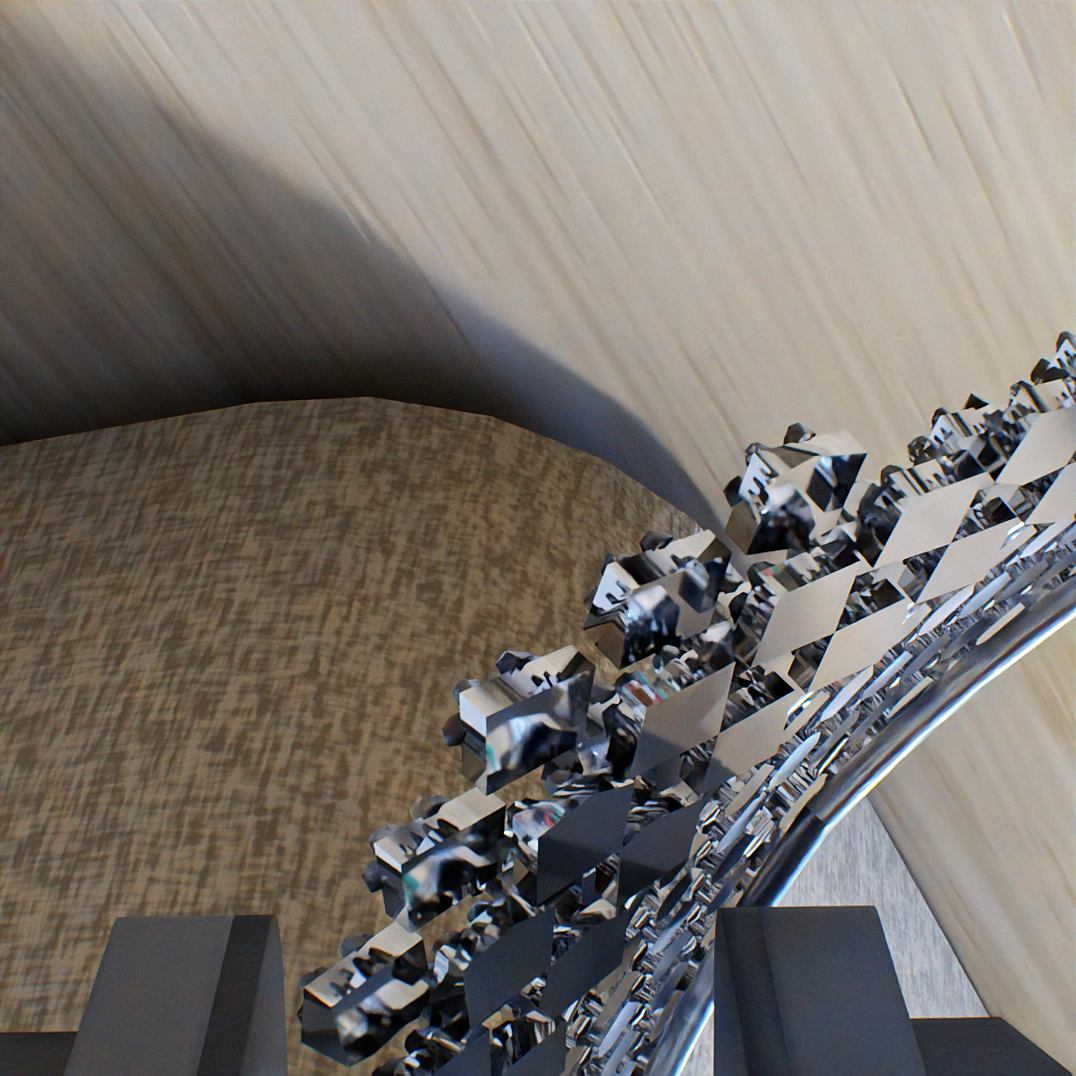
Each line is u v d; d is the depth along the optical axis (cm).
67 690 23.2
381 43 22.4
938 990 29.7
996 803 29.7
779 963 11.2
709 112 22.5
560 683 7.9
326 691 22.3
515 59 22.3
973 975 32.7
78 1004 20.8
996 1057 11.3
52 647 23.6
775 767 11.3
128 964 11.3
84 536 24.6
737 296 24.1
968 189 22.7
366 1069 20.2
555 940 9.4
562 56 22.2
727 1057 11.5
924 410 24.9
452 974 8.4
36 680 23.4
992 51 21.5
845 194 22.9
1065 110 21.9
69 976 21.0
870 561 8.9
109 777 22.2
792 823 12.3
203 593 23.4
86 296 25.4
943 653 12.2
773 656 8.8
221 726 22.2
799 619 8.7
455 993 8.6
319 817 21.5
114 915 21.2
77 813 22.1
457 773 21.9
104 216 24.5
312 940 20.8
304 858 21.2
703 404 25.3
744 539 8.3
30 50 23.1
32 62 23.2
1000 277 23.4
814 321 24.2
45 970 21.2
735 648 8.7
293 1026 20.4
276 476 24.2
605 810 8.6
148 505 24.5
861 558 9.5
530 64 22.3
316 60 22.7
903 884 29.2
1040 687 28.0
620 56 22.1
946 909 31.6
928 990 29.3
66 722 22.9
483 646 22.8
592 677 8.1
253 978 11.2
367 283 24.7
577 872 8.8
